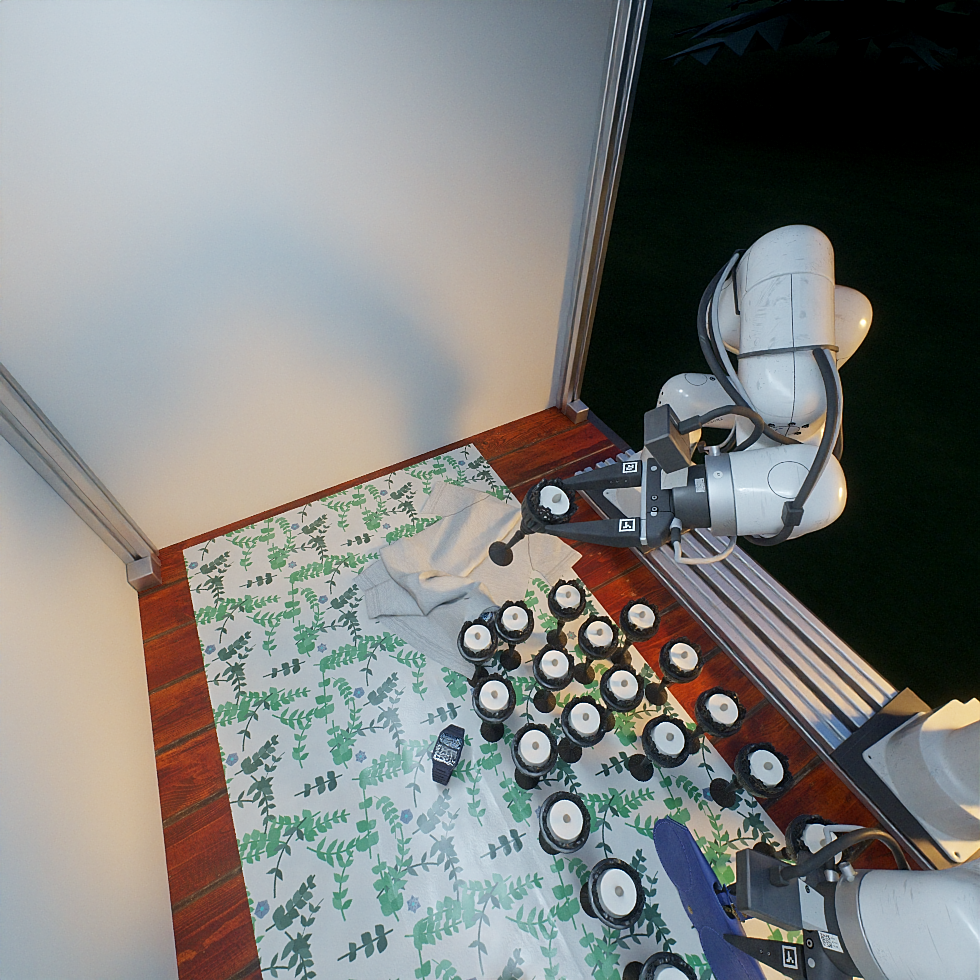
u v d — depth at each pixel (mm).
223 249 638
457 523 937
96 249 573
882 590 1849
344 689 730
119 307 621
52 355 618
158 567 855
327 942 544
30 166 504
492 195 774
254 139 581
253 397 791
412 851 601
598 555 906
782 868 391
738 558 867
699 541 914
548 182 808
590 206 862
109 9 465
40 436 635
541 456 1080
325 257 708
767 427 429
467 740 687
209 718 698
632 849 608
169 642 772
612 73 730
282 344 758
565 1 652
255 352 745
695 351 2941
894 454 2367
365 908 564
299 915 559
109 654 655
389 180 685
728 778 664
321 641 779
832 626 1743
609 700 606
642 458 850
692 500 440
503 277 884
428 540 914
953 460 2349
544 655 631
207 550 889
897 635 1726
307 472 946
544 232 866
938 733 595
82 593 651
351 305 774
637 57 709
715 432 2442
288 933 548
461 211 766
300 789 642
